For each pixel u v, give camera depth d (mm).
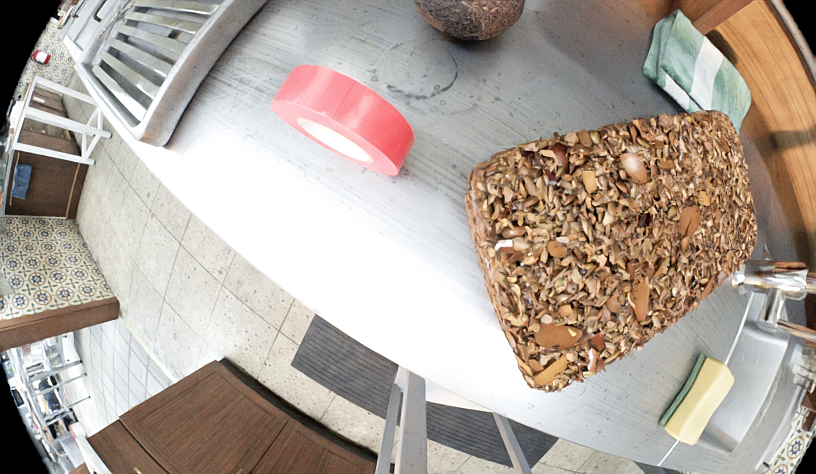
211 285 1066
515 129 156
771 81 100
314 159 157
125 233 1059
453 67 155
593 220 98
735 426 198
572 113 156
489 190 97
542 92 155
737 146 95
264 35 154
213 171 157
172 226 1058
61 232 848
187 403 670
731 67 108
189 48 121
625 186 97
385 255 159
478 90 156
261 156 157
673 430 141
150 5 118
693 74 131
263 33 154
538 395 161
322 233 158
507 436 728
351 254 159
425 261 159
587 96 155
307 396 1080
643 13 151
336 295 159
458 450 1085
